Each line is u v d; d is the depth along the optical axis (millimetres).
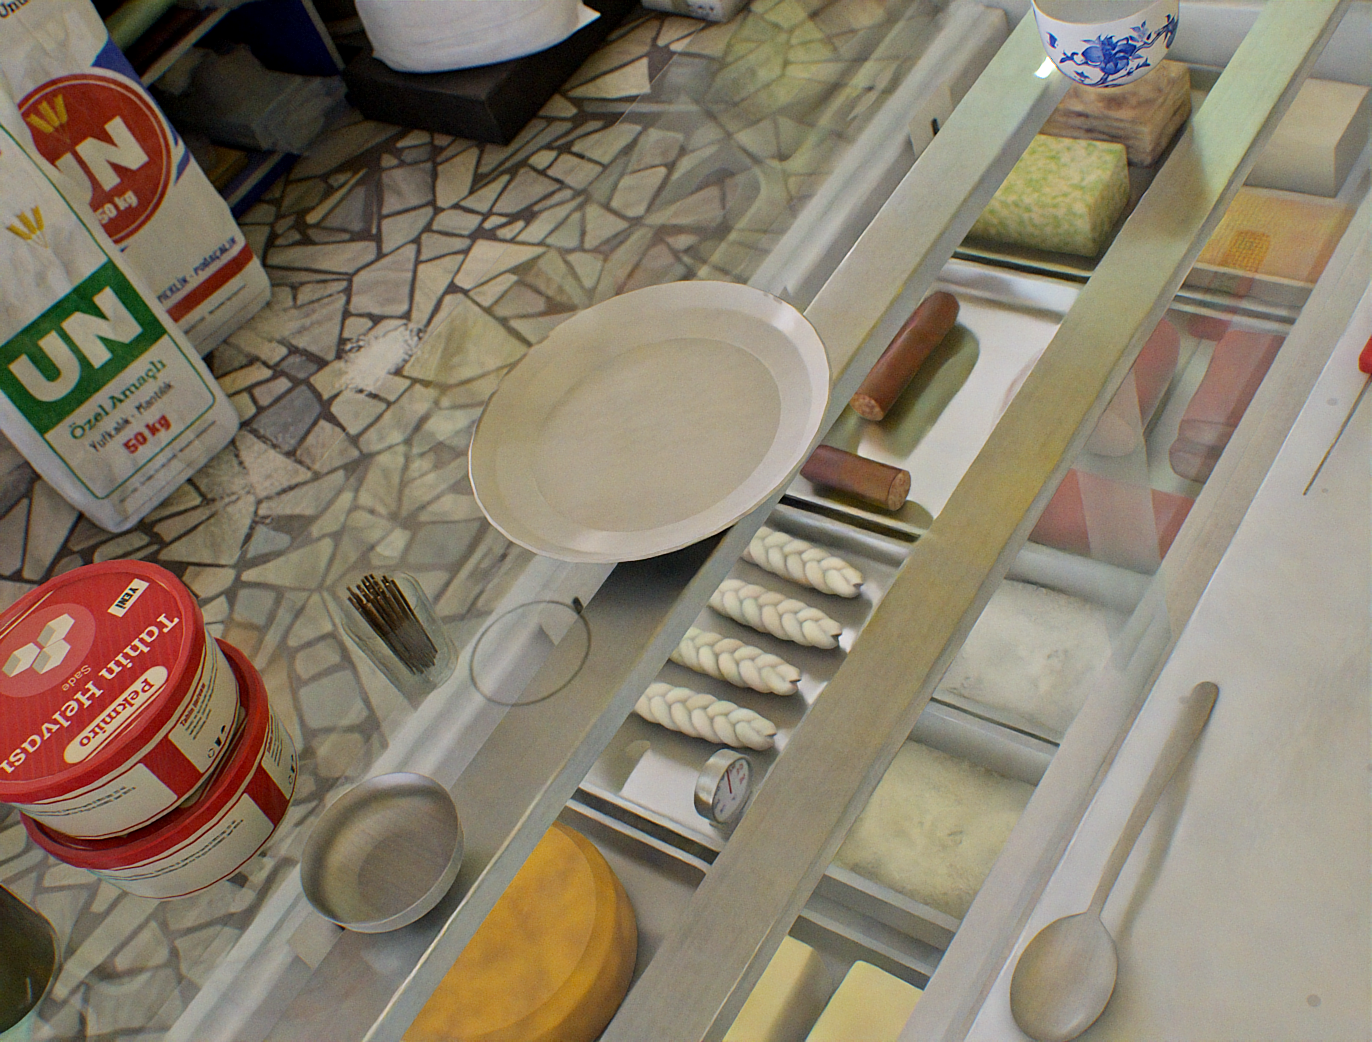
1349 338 1222
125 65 2835
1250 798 1015
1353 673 1048
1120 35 959
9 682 771
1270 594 1103
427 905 750
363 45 3501
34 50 2703
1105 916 993
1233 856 994
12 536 2987
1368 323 1226
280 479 2875
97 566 802
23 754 738
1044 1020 956
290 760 833
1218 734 1048
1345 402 1186
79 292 2657
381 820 802
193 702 754
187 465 2930
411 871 782
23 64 2700
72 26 2730
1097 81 993
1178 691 1076
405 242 3221
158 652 755
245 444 2964
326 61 3513
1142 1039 941
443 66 3301
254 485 2885
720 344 955
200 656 754
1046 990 970
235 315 3172
